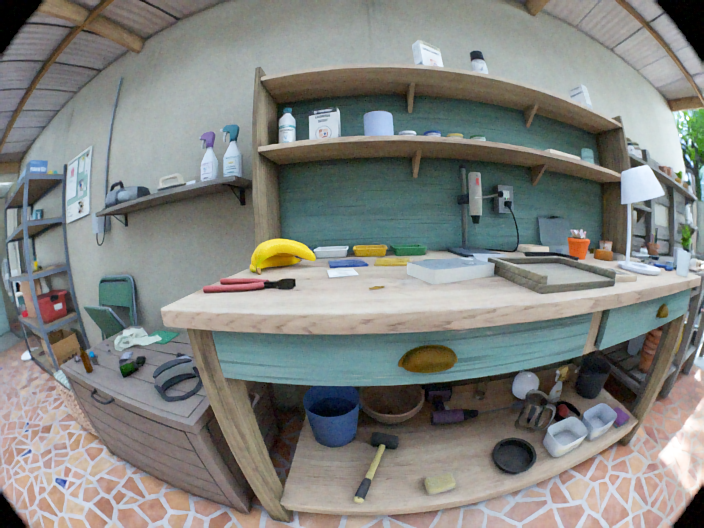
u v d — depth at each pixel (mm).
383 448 779
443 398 1035
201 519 517
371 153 891
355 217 1012
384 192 983
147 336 944
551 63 755
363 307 367
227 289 473
